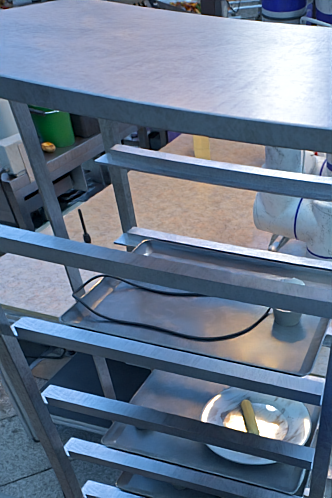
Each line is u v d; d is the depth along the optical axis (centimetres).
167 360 72.7
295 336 80.8
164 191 236.3
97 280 176.7
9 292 168.5
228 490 92.2
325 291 59.3
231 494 92.1
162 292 88.8
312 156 170.8
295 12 131.1
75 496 106.4
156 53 60.5
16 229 67.8
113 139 93.4
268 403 111.1
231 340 79.6
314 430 104.9
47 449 95.6
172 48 62.7
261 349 78.0
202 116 46.0
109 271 64.4
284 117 45.2
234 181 88.4
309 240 168.9
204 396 113.5
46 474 208.0
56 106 49.8
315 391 68.5
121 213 103.1
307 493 146.8
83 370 220.8
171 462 97.6
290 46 66.0
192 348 77.7
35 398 86.6
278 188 86.8
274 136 45.2
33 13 70.8
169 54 60.5
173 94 49.1
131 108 47.6
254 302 60.7
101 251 64.7
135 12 77.4
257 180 87.1
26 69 51.6
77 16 72.1
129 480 113.9
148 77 52.9
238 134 46.1
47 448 95.3
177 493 111.6
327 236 163.4
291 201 164.0
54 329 77.3
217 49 63.5
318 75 56.0
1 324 75.8
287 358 76.5
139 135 290.9
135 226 106.0
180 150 276.7
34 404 86.7
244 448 81.3
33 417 89.2
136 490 111.4
